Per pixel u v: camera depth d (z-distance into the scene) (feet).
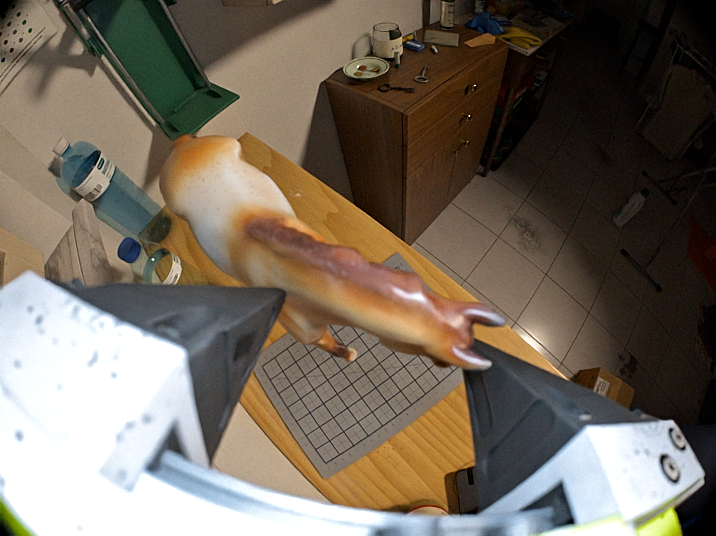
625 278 3.639
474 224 4.458
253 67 1.779
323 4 1.713
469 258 4.261
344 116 2.562
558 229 4.187
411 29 2.527
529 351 1.245
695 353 2.730
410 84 2.097
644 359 3.073
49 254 1.021
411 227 3.698
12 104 0.644
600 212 4.157
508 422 0.190
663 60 3.601
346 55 2.281
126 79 1.163
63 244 1.022
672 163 4.185
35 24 0.462
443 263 4.301
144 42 1.083
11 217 0.735
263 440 1.228
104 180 1.237
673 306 3.203
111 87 1.127
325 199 1.751
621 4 5.203
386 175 2.889
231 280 1.641
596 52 6.339
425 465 1.131
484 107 2.920
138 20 0.950
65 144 0.970
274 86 2.034
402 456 1.165
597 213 4.161
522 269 4.055
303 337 0.401
